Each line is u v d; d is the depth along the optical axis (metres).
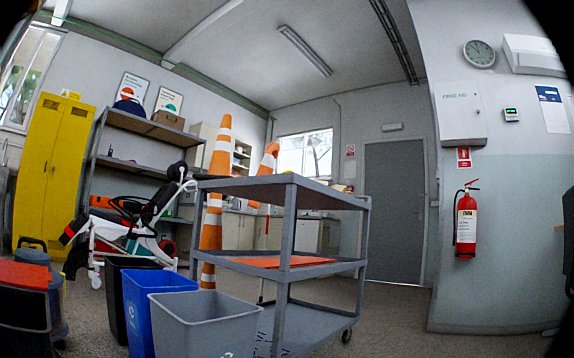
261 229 4.223
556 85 0.834
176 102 3.658
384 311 1.956
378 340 1.337
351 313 1.381
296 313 1.415
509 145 1.206
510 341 0.876
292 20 2.669
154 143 3.399
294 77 4.008
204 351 0.543
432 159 3.166
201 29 2.630
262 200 1.394
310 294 2.553
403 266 3.214
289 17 2.619
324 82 4.056
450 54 1.526
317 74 3.842
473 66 1.394
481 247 1.279
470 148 1.410
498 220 1.224
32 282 0.407
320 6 2.370
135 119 2.695
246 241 4.070
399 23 2.366
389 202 3.510
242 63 3.699
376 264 3.477
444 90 1.439
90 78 2.512
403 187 3.404
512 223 1.148
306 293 2.589
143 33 2.813
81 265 1.499
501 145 1.250
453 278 1.370
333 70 3.669
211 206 1.502
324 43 3.051
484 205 1.307
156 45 3.139
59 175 1.992
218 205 1.515
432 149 3.179
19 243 0.632
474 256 1.207
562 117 0.834
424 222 3.129
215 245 1.461
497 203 1.244
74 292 1.348
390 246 3.392
